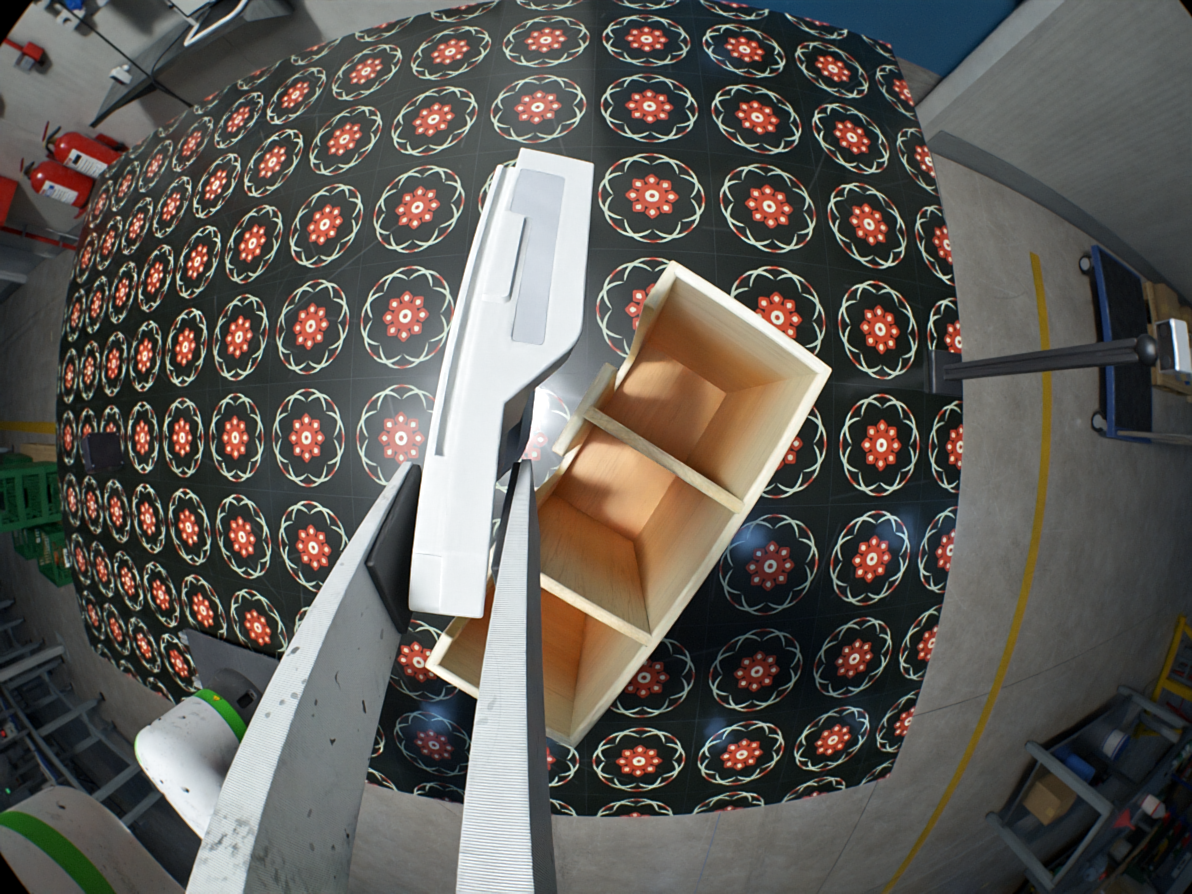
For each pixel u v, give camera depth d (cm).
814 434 51.6
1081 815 146.5
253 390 51.8
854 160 49.3
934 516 52.1
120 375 51.7
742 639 53.2
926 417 51.3
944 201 122.7
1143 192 66.7
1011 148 96.7
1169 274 99.7
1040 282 123.6
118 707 141.7
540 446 51.9
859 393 51.3
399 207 50.3
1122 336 107.4
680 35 48.2
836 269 50.4
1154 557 130.7
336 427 52.0
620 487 50.8
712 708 53.8
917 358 50.9
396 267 50.8
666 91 49.0
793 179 49.7
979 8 50.6
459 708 54.1
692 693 53.6
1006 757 137.3
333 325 51.2
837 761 54.5
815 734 54.1
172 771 29.0
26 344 127.4
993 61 62.3
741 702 53.7
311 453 52.2
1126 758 143.3
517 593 6.7
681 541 34.1
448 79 48.9
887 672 53.5
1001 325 125.3
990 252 123.5
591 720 27.9
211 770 34.3
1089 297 123.1
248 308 51.1
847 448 51.7
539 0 47.8
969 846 142.3
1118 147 57.8
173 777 28.6
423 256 50.7
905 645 53.3
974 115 90.2
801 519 52.2
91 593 54.8
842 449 51.7
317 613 6.0
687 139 49.5
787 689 53.6
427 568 8.1
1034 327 124.9
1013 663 133.4
